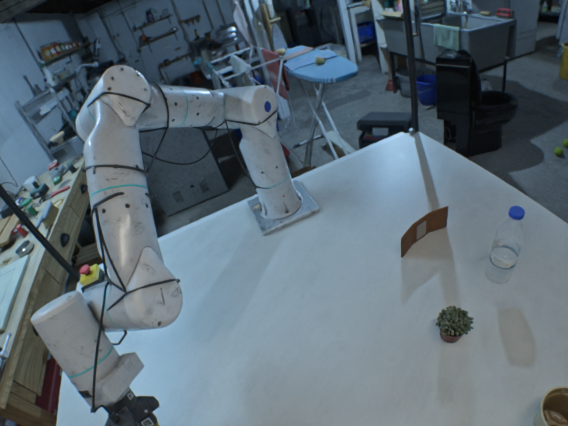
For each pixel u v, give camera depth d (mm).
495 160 2134
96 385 443
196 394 678
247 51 3441
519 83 2929
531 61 3296
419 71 3181
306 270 874
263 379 669
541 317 567
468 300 662
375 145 1261
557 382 465
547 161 1955
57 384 1292
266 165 937
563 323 537
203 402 659
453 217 859
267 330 764
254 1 2858
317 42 6296
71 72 3682
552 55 3303
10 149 1990
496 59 2235
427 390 550
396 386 576
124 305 456
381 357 632
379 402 563
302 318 763
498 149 2216
